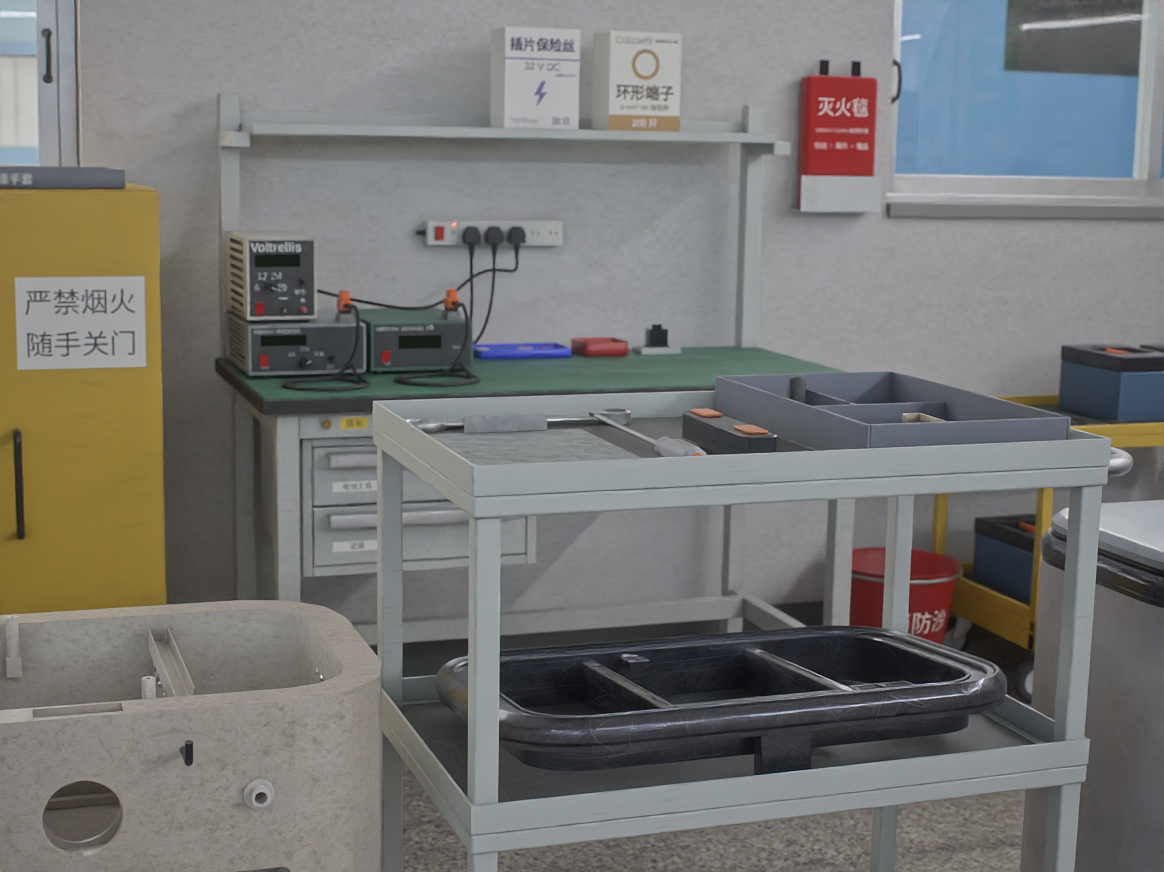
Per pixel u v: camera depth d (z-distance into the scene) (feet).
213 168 11.945
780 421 6.782
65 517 10.421
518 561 11.042
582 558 13.282
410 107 12.312
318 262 12.280
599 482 5.771
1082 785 7.479
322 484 10.558
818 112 13.124
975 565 13.717
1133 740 7.140
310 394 10.344
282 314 11.007
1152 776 7.071
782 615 12.602
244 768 5.624
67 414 10.330
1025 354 14.248
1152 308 14.576
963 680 6.650
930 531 14.226
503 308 12.767
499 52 11.814
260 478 12.393
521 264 12.757
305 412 10.255
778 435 6.813
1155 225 14.455
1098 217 14.208
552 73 11.855
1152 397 13.146
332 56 12.081
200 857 5.624
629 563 13.413
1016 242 14.054
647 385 10.989
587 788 6.254
